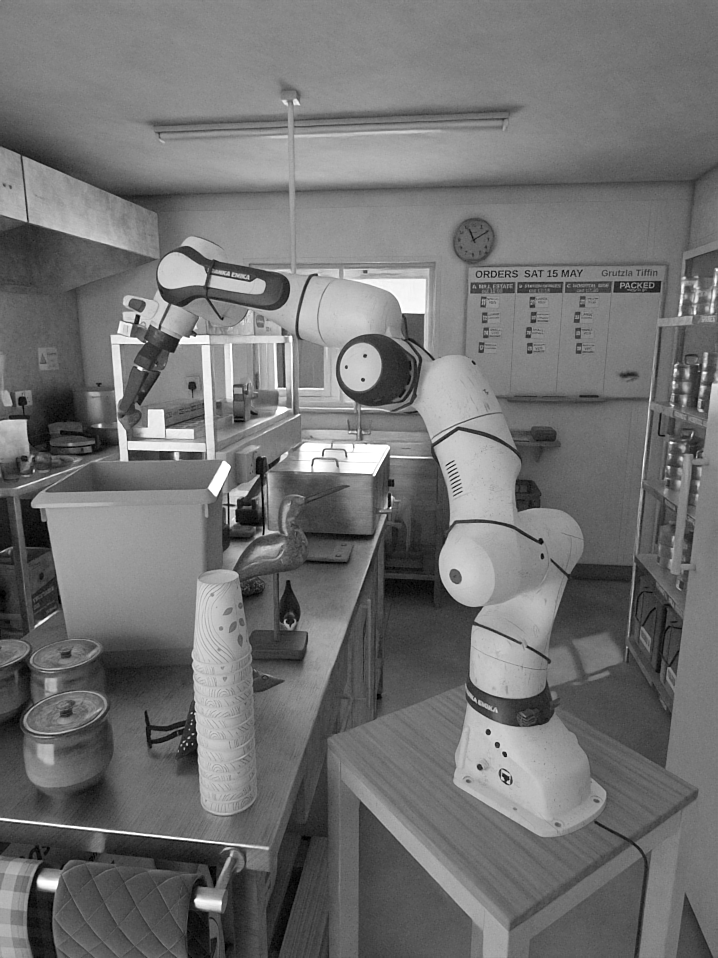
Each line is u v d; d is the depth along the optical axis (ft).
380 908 5.825
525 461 13.501
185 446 5.777
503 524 2.718
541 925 2.457
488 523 2.723
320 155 10.395
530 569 2.732
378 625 8.931
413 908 5.826
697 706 5.680
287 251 13.229
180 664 4.194
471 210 12.592
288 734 3.469
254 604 5.158
